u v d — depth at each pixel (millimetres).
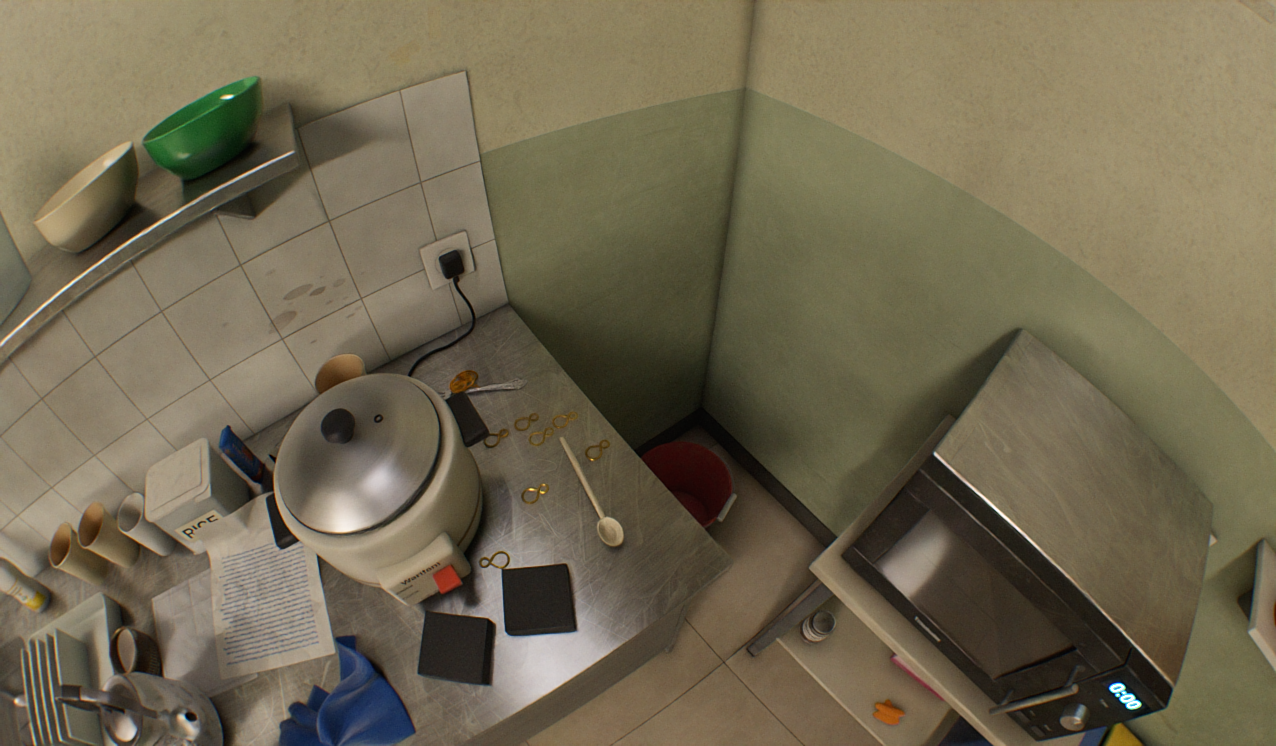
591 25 681
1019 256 659
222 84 395
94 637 358
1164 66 324
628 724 1125
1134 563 375
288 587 525
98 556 442
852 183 880
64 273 239
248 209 478
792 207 1036
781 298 1200
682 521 643
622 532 619
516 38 624
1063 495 455
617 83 783
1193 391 445
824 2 717
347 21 459
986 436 521
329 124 526
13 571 279
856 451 1205
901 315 923
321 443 481
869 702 914
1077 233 555
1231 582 384
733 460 1744
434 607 541
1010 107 559
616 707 1159
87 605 370
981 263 726
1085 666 347
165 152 279
